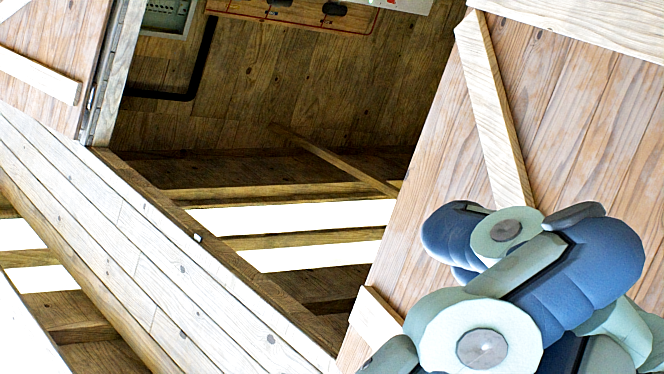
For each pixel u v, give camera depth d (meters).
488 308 0.113
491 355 0.112
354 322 2.005
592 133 1.451
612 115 1.416
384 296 1.952
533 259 0.116
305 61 5.405
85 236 3.409
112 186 3.246
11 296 3.337
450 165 1.807
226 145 5.401
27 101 3.636
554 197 1.509
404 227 1.925
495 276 0.117
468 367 0.113
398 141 5.991
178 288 2.821
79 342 3.184
